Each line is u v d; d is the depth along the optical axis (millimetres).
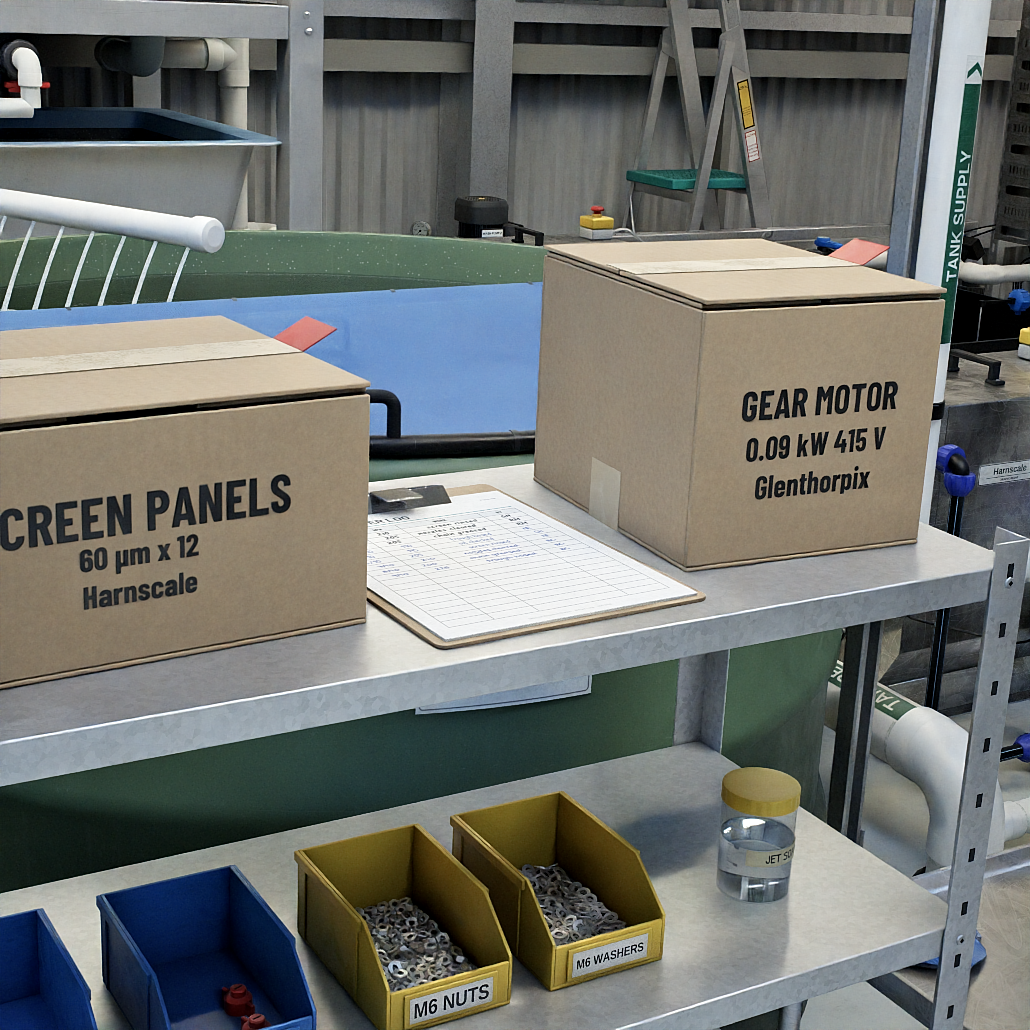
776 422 1298
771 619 1242
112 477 1040
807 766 2274
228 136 4411
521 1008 1301
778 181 6958
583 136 6440
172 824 1787
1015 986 1762
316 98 4198
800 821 1614
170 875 1467
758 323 1264
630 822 1597
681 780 1686
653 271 1344
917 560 1354
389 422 1667
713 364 1257
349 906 1288
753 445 1294
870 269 1408
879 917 1453
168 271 3036
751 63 6548
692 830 1587
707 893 1478
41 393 1051
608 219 4957
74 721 1000
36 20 3825
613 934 1340
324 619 1151
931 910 1468
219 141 4180
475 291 2489
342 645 1131
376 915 1388
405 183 6139
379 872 1411
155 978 1188
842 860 1545
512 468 1556
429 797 1808
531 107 6322
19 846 1847
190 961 1335
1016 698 3536
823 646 2243
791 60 6638
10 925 1256
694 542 1296
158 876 1465
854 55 6785
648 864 1522
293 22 4115
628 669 1881
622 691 1885
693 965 1369
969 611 3344
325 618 1151
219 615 1106
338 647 1127
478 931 1333
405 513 1395
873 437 1343
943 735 2724
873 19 6782
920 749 2729
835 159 7104
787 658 2106
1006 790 3132
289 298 2361
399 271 3114
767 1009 1357
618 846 1408
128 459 1042
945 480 2898
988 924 1878
